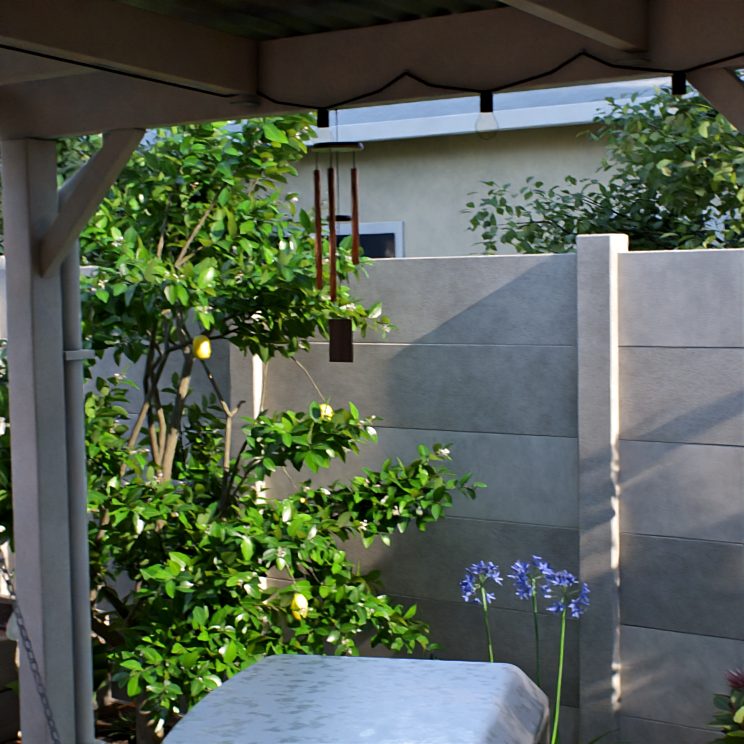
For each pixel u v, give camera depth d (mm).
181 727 2633
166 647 4293
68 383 3554
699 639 4644
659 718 4743
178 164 4812
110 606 6172
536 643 4648
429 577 5223
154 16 2753
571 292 4823
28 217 3411
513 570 5021
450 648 5191
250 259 4875
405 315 5209
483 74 2709
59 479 3508
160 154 5169
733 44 2430
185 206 4997
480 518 5085
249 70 2989
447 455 5145
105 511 4818
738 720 4017
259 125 4570
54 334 3483
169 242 5322
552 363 4879
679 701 4698
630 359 4715
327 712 2709
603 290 4706
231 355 5632
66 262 3534
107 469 4445
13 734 5669
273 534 4392
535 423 4932
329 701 2779
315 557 4742
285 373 5540
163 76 2807
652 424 4686
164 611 4404
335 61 2901
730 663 4589
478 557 5099
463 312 5069
